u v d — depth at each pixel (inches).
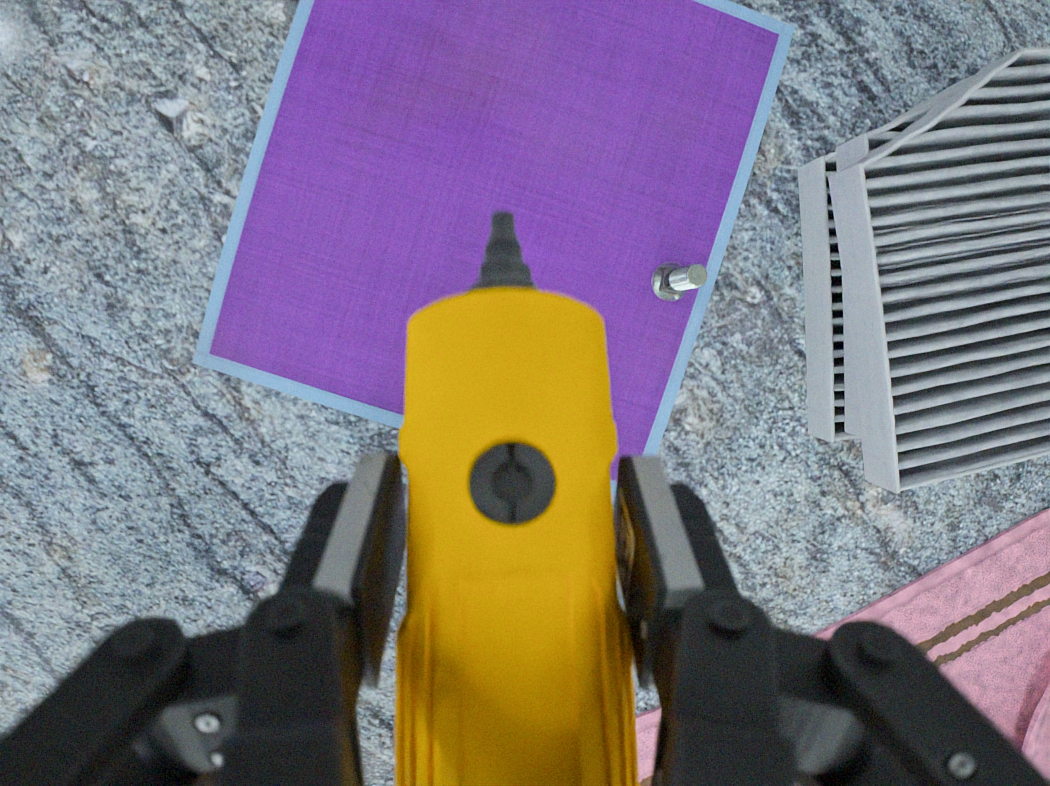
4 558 14.71
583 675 3.68
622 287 14.18
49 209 13.69
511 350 4.19
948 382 11.48
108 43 13.26
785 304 14.49
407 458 4.35
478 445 4.02
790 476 15.01
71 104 13.40
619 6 13.39
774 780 2.29
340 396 14.30
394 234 13.89
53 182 13.61
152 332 14.14
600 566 3.99
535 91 13.59
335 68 13.39
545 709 3.56
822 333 13.76
